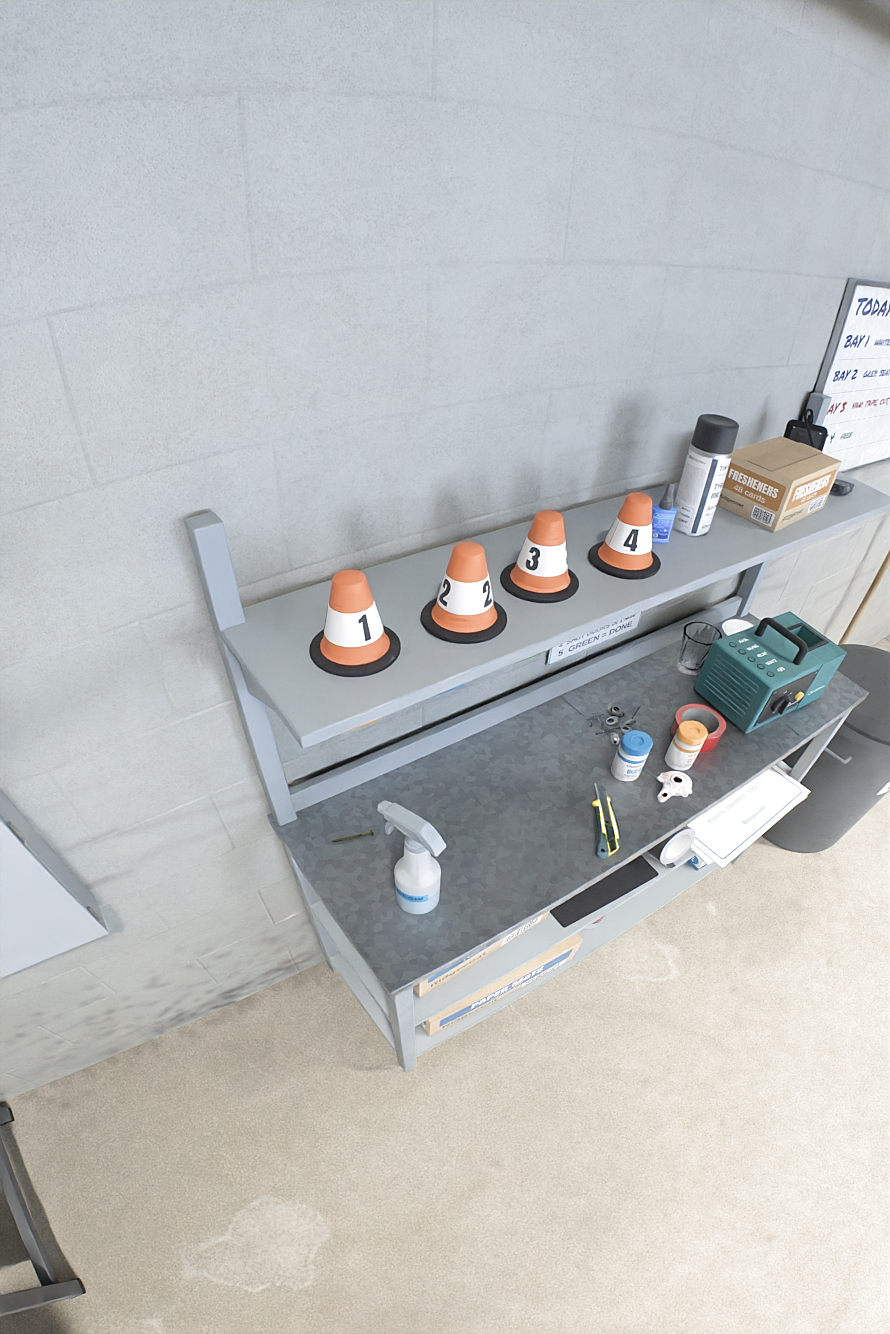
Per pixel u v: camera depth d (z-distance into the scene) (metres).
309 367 0.688
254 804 1.167
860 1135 1.410
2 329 0.489
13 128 0.375
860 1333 1.024
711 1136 1.449
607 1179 1.378
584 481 1.065
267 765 1.041
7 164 0.393
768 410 1.207
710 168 0.737
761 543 1.019
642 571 0.919
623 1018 1.717
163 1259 1.183
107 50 0.365
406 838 0.916
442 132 0.556
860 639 2.774
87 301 0.514
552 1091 1.562
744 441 1.235
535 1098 1.548
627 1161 1.412
